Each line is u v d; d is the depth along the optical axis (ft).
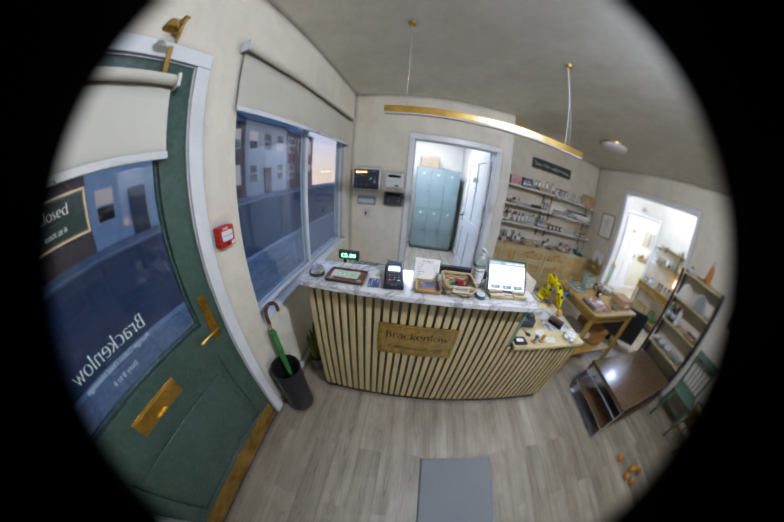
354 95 6.160
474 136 6.487
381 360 3.806
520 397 4.199
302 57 2.691
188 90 1.002
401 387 4.258
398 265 3.368
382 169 7.519
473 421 3.758
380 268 3.632
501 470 2.390
